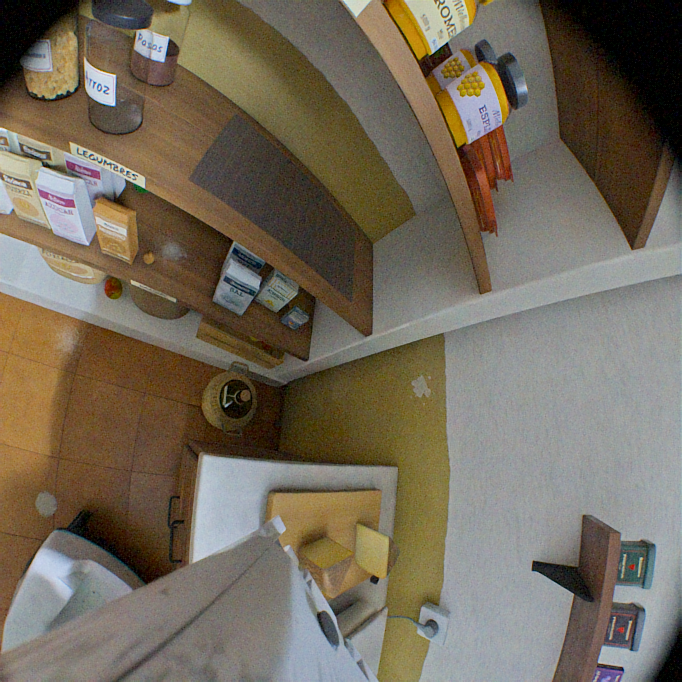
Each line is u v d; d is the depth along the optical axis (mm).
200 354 923
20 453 422
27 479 432
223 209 321
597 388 278
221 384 849
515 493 393
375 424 781
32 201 196
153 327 759
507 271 351
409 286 563
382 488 581
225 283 543
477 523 447
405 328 565
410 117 342
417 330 563
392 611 554
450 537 491
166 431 881
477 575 410
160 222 506
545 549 307
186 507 501
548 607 260
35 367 486
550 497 328
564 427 331
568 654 166
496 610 347
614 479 222
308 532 356
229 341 887
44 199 205
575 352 325
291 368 1029
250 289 569
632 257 146
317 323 921
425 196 525
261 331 755
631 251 144
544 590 281
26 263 374
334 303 526
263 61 259
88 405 646
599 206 182
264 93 324
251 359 1054
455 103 149
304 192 475
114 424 720
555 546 292
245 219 354
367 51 233
